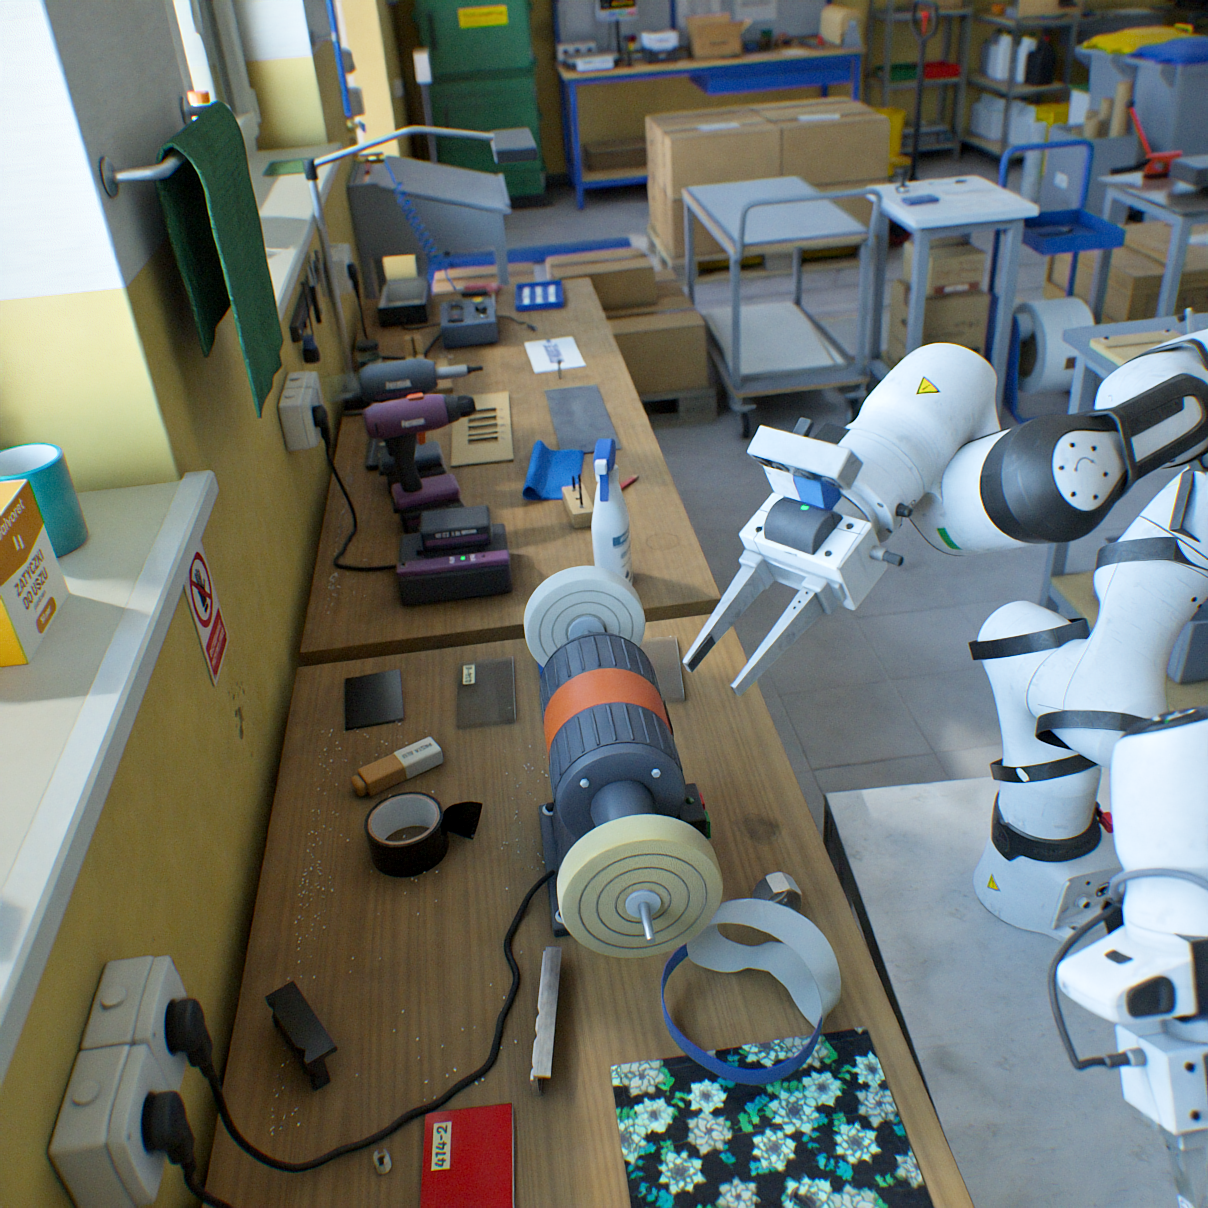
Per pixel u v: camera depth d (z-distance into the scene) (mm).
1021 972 1376
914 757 2767
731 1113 1037
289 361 2068
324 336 2550
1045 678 1273
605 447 1694
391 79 6418
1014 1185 1155
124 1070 813
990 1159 1180
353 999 1175
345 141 3517
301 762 1508
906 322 4122
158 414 1242
